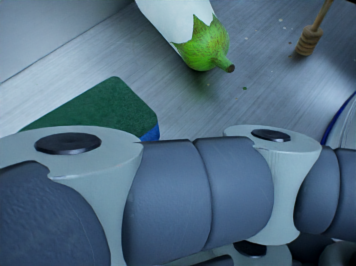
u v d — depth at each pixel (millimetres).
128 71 259
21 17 231
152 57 270
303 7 316
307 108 233
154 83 250
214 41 219
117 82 208
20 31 237
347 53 271
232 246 63
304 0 324
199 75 255
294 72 257
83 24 285
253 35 288
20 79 255
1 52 235
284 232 51
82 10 274
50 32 260
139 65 264
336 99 238
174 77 254
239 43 281
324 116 228
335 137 185
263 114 229
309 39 253
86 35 291
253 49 275
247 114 229
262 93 242
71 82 252
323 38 285
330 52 272
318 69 259
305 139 54
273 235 50
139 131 183
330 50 274
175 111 232
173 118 228
